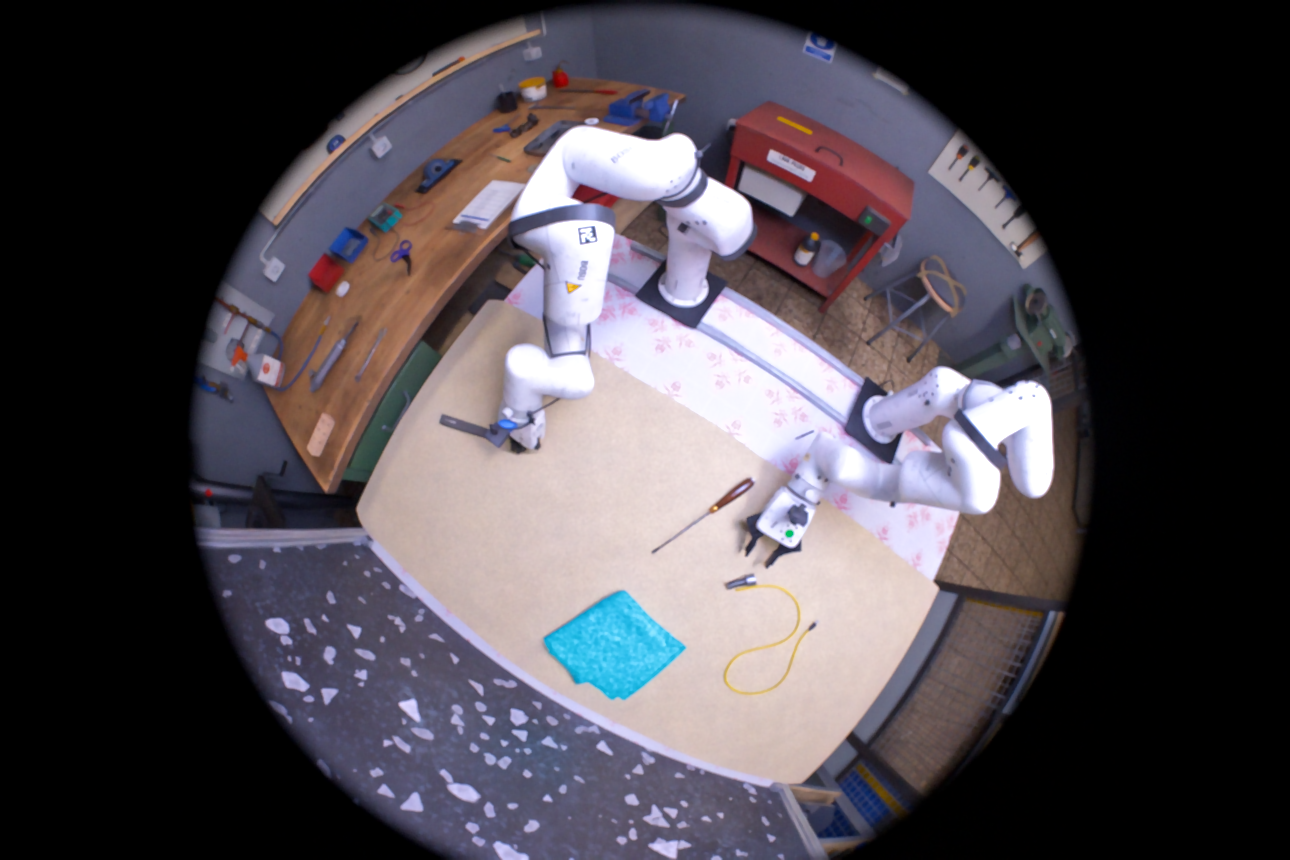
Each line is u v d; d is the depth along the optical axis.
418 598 0.756
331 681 0.320
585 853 0.278
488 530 0.786
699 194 0.429
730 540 0.781
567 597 0.764
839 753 1.186
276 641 0.276
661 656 0.734
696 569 0.772
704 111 1.256
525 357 0.537
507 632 0.749
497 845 0.224
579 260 0.364
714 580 0.768
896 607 0.744
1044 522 1.519
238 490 0.650
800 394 0.830
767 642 0.742
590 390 0.588
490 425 0.583
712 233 0.477
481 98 0.866
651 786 0.542
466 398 0.834
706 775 0.656
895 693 1.182
